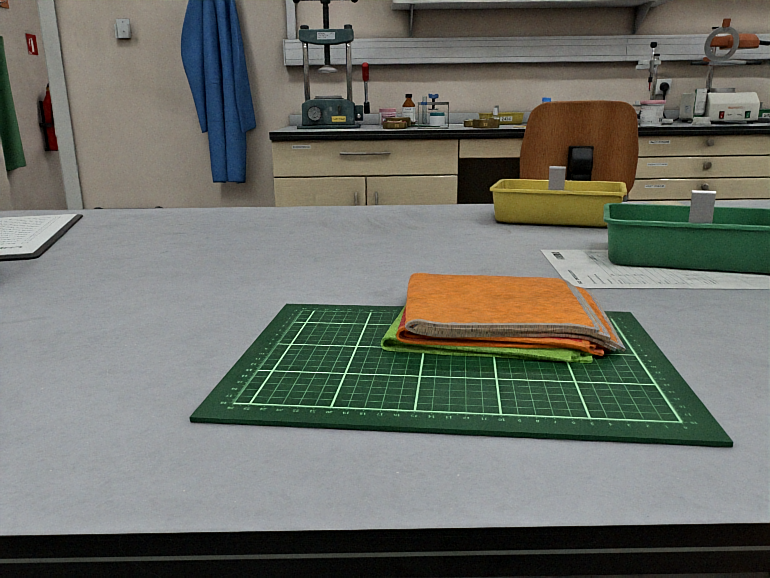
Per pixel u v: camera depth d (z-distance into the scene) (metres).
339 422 0.370
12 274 0.715
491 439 0.357
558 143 2.065
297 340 0.498
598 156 2.063
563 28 3.083
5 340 0.516
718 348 0.481
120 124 3.185
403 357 0.462
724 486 0.311
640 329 0.512
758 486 0.311
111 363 0.468
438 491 0.310
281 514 0.295
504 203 0.949
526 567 0.291
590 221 0.920
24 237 0.889
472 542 0.287
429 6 2.960
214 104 3.027
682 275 0.674
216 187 3.275
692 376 0.434
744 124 2.703
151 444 0.356
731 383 0.422
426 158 2.620
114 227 0.976
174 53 3.097
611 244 0.709
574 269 0.703
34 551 0.286
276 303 0.601
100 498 0.308
